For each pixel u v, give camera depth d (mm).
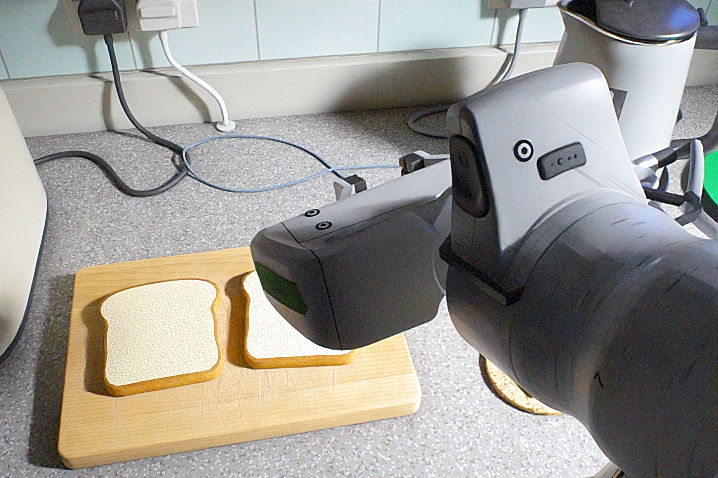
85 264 718
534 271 249
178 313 630
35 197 716
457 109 258
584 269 238
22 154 692
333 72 881
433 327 670
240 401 582
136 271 683
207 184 813
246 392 588
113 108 864
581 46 688
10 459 562
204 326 621
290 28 847
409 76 903
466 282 280
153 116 882
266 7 823
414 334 663
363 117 915
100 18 764
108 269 684
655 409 199
